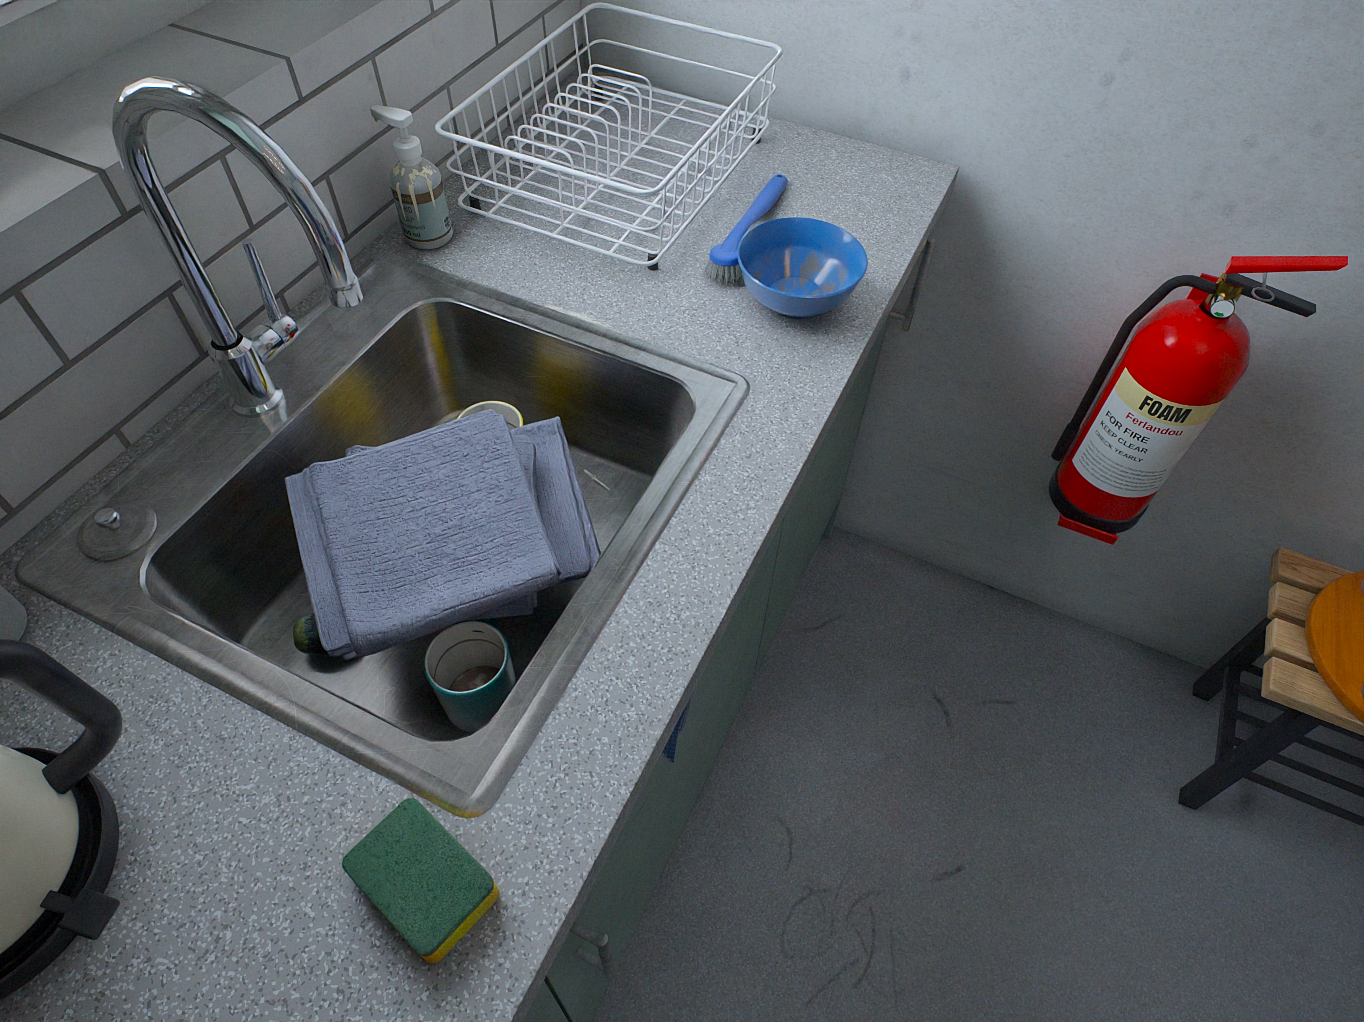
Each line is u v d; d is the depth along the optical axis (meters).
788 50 1.237
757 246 1.034
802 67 1.246
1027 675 1.751
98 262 0.780
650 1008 1.377
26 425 0.774
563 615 0.765
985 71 1.142
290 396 0.921
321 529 0.824
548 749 0.692
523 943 0.606
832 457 1.439
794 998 1.390
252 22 0.931
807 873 1.508
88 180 0.746
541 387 1.062
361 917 0.614
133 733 0.693
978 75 1.150
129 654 0.735
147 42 0.898
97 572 0.782
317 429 0.942
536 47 1.155
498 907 0.620
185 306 0.880
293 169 0.624
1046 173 1.202
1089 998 1.399
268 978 0.589
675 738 0.850
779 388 0.948
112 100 0.826
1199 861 1.535
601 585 0.785
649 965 1.415
